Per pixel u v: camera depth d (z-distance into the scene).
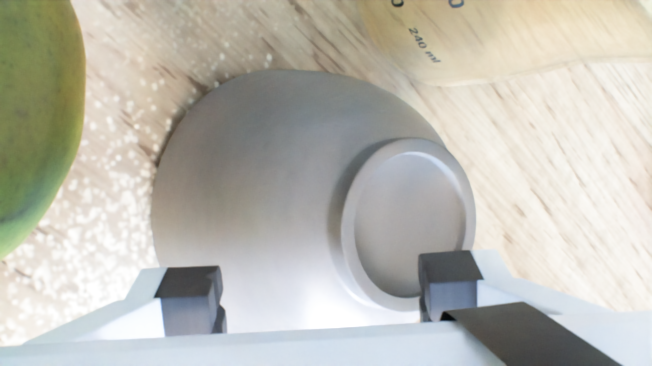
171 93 0.200
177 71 0.201
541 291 0.129
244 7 0.211
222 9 0.207
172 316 0.138
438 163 0.178
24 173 0.128
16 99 0.123
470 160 0.260
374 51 0.236
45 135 0.130
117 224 0.194
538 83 0.277
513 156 0.272
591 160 0.296
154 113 0.198
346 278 0.167
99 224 0.191
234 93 0.193
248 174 0.172
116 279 0.194
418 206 0.177
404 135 0.179
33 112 0.126
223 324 0.153
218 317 0.152
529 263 0.279
